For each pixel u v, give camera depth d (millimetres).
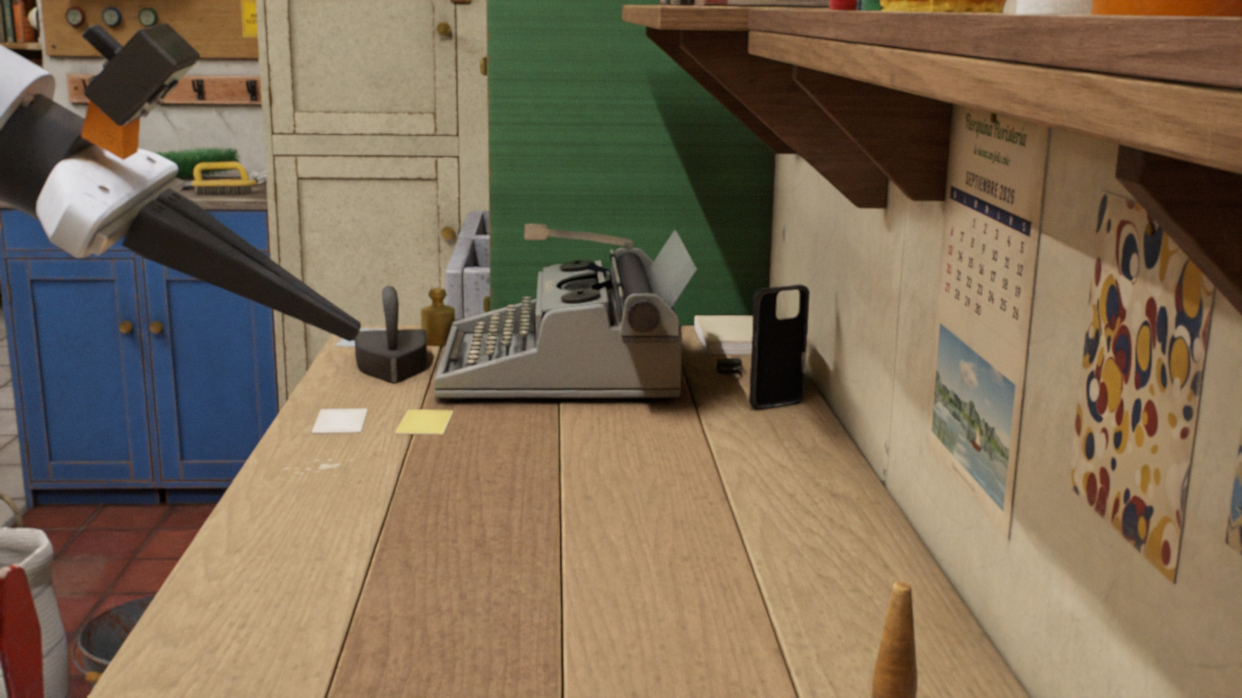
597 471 1396
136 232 606
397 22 3202
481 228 3193
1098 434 836
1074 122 450
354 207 3315
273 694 938
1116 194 813
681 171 2061
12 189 597
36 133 593
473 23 3204
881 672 613
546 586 1118
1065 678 894
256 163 3851
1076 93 449
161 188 658
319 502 1299
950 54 596
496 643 1017
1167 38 381
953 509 1144
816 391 1700
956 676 977
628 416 1585
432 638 1024
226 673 967
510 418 1571
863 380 1477
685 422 1565
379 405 1615
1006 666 994
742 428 1546
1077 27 446
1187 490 721
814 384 1754
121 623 2468
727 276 2110
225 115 3810
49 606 2381
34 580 2331
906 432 1297
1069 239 887
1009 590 1004
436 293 1888
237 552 1179
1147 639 771
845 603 1095
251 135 3829
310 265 3349
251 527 1235
